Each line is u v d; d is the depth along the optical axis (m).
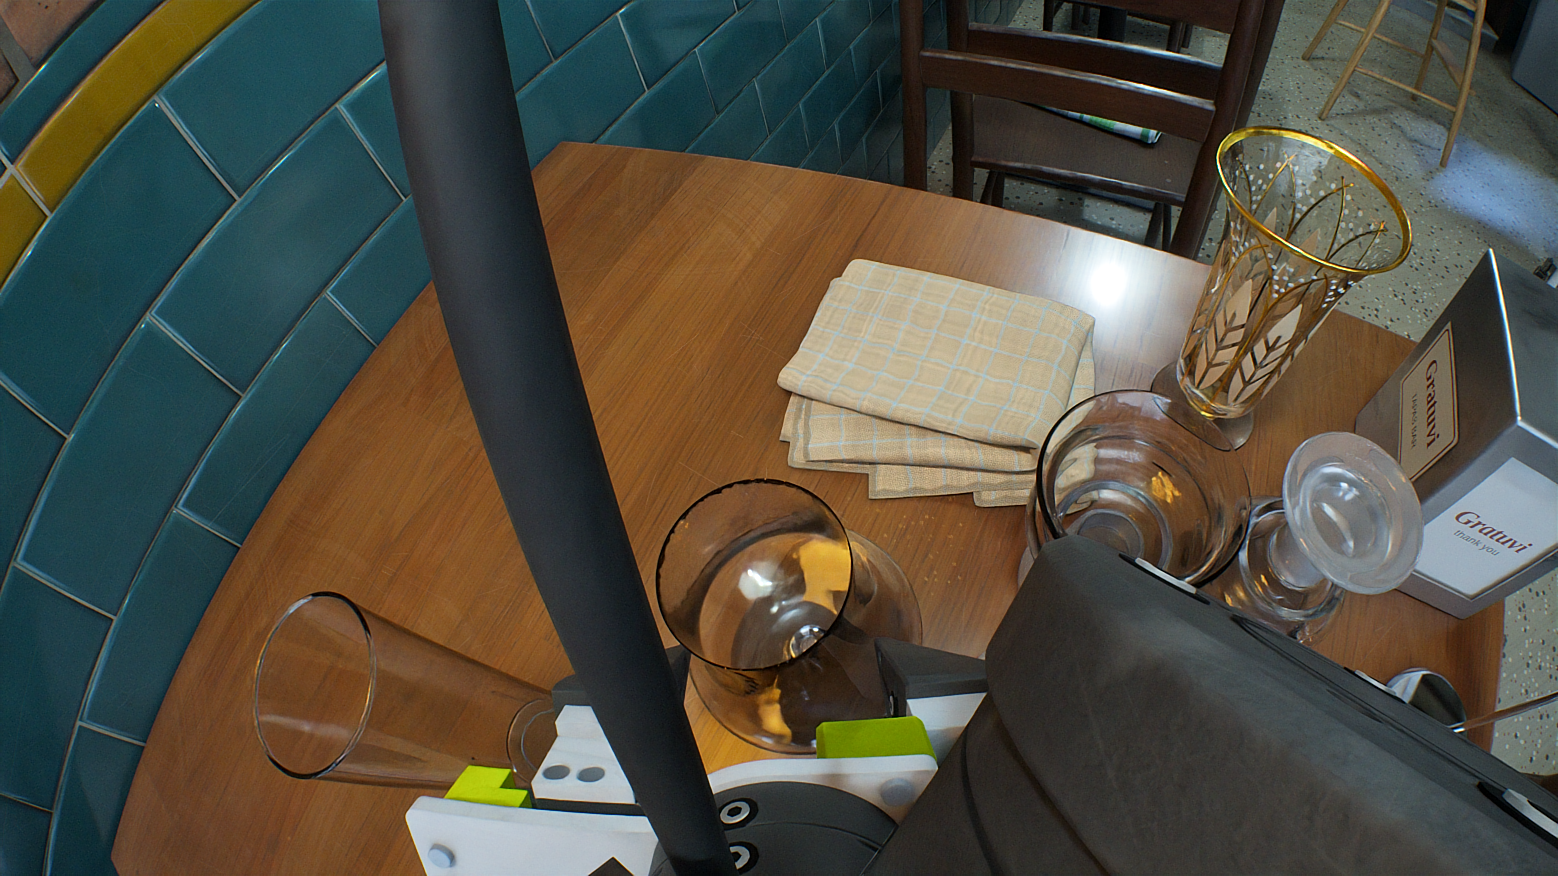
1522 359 0.148
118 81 0.207
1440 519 0.198
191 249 0.301
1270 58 1.701
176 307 0.302
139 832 0.268
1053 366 0.317
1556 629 0.704
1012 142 0.892
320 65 0.336
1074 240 0.391
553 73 0.531
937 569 0.300
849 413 0.342
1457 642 0.221
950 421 0.314
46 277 0.205
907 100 0.727
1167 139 0.854
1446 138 1.412
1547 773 0.580
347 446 0.412
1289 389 0.312
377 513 0.375
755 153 0.891
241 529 0.388
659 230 0.461
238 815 0.276
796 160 0.998
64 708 0.241
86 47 0.174
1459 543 0.198
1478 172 1.317
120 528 0.290
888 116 1.272
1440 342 0.209
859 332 0.363
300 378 0.410
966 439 0.314
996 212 0.414
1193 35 1.810
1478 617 0.223
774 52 0.834
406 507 0.373
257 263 0.350
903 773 0.110
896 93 1.273
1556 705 0.635
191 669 0.336
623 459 0.362
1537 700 0.131
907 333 0.354
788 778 0.110
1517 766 0.620
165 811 0.278
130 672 0.302
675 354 0.395
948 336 0.346
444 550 0.351
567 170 0.533
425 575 0.345
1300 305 0.203
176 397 0.318
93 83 0.190
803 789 0.107
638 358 0.399
